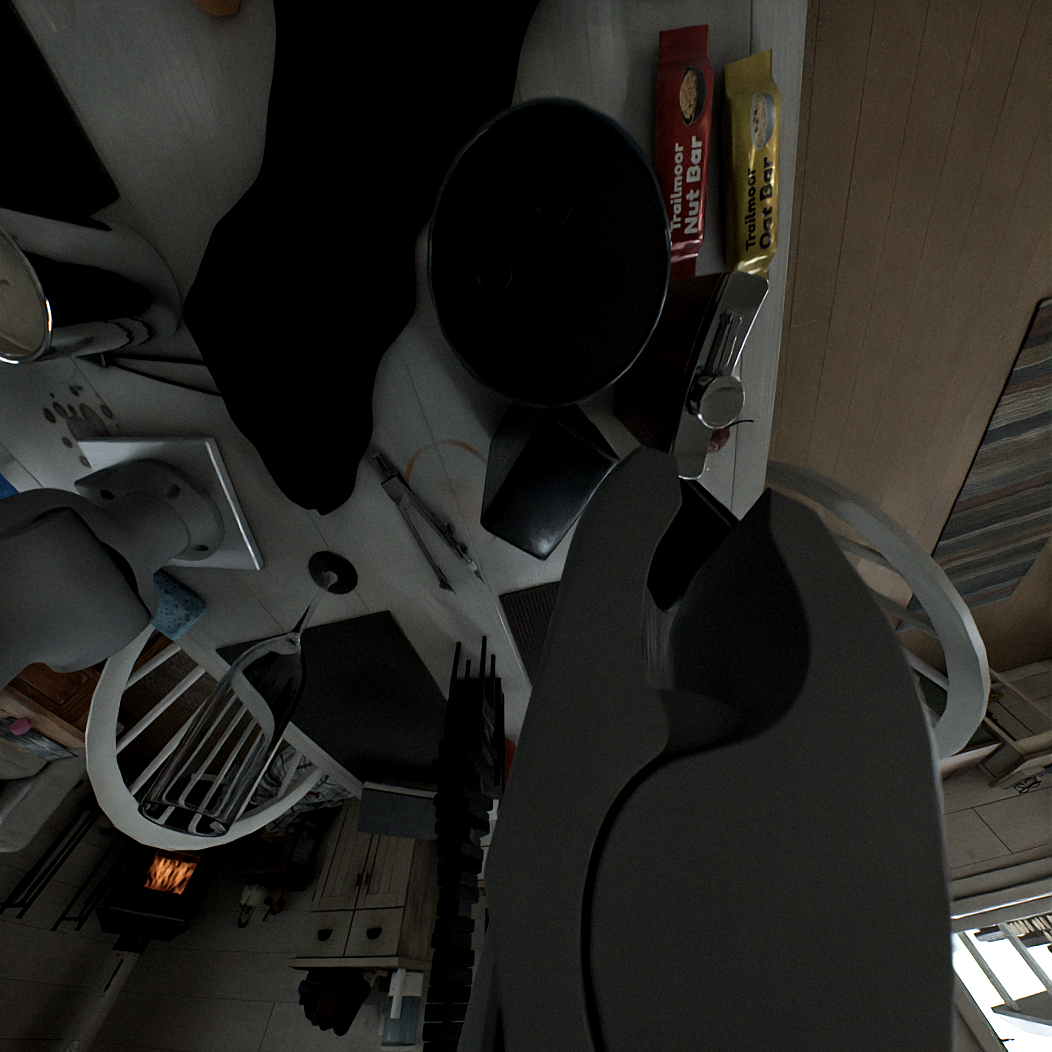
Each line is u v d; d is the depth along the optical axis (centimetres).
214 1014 171.3
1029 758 140.0
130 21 15.3
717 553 12.1
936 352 95.1
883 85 65.3
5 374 23.8
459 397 26.9
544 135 8.9
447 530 32.4
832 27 60.9
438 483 30.6
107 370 24.2
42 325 16.2
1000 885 134.0
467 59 15.5
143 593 24.2
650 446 20.1
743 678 7.6
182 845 41.9
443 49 15.1
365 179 18.3
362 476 29.9
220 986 181.2
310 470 26.8
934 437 109.9
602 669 5.5
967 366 97.3
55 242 14.9
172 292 21.3
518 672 44.7
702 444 17.1
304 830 234.0
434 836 68.1
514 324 11.4
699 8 16.2
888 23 60.3
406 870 176.9
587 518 7.8
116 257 17.7
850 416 105.3
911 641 172.6
